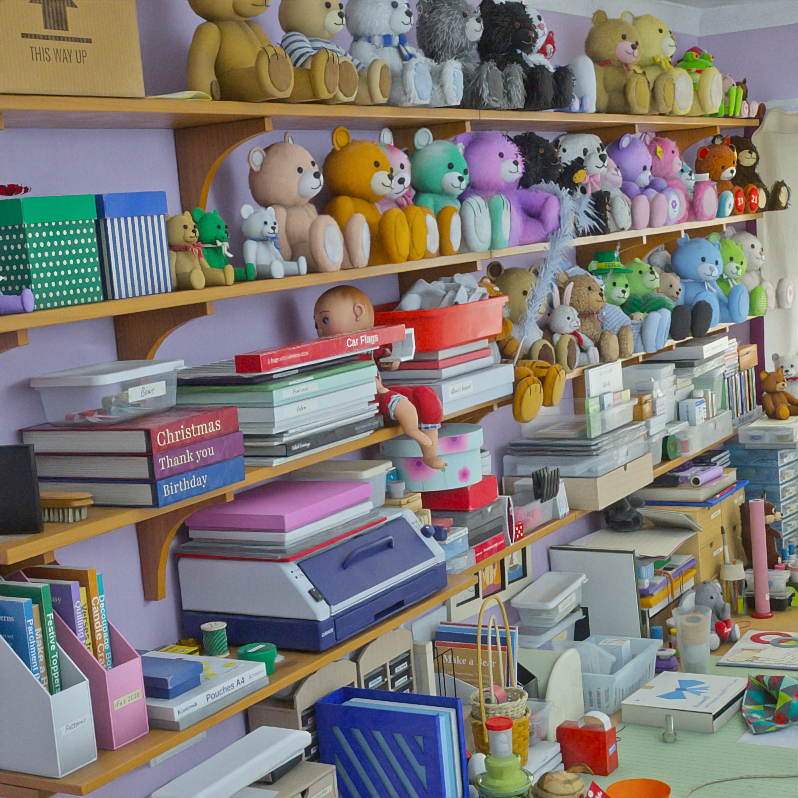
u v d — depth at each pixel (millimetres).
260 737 2060
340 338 2506
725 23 4684
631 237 3686
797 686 3219
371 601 2498
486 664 3123
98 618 2054
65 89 1990
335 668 2712
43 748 1931
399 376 2876
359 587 2473
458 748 2592
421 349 2789
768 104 4572
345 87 2499
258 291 2362
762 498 4148
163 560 2429
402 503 2778
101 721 2017
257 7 2374
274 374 2426
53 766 1926
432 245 2743
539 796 2696
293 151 2533
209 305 2301
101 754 2004
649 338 3545
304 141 2863
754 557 4003
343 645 2421
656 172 3931
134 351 2382
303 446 2429
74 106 2012
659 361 4164
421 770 2546
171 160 2525
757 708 3292
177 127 2491
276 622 2407
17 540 1954
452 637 3178
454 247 2808
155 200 2192
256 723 2661
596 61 3780
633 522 3896
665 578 3753
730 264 4310
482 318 2919
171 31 2528
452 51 3041
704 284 4172
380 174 2637
